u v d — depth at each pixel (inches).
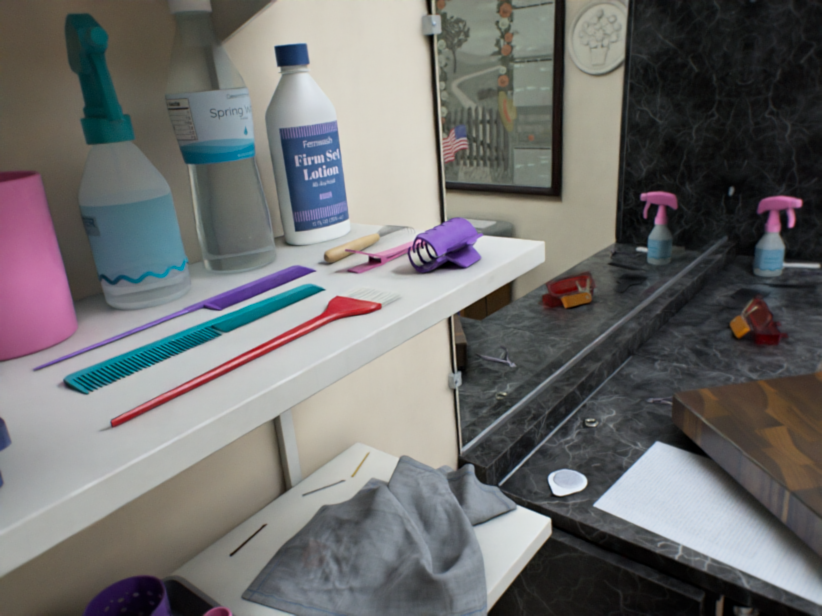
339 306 17.07
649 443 42.96
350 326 16.14
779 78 68.89
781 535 34.48
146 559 24.49
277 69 25.55
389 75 30.43
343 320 16.58
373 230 25.51
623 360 53.81
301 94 22.83
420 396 36.31
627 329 55.63
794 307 61.21
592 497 38.40
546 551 37.79
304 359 14.53
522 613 40.79
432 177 34.10
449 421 39.02
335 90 28.00
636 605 34.92
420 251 21.98
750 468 36.10
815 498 32.66
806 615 30.15
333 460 30.61
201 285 20.71
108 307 19.48
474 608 21.18
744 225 75.24
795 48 67.32
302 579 23.65
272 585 23.55
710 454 39.74
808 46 66.64
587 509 37.46
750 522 35.51
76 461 11.49
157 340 16.18
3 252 15.52
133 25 21.13
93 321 18.42
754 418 39.53
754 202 73.87
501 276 19.82
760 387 42.81
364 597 22.57
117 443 11.91
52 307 16.67
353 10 28.13
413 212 33.33
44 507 10.34
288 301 18.16
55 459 11.63
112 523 23.21
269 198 26.16
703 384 49.49
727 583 32.09
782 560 32.93
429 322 17.31
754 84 70.39
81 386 14.20
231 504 27.13
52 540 10.47
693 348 55.23
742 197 74.45
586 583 36.64
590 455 42.26
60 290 16.95
